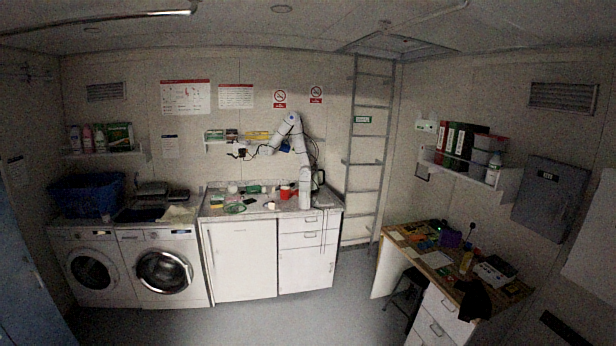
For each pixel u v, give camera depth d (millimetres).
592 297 742
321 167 2393
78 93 1642
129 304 1730
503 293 1080
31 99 1259
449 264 1377
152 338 1521
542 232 986
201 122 1995
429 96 1946
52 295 1356
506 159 1290
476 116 1496
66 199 1498
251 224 1753
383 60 2184
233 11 1090
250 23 1295
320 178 2412
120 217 1565
